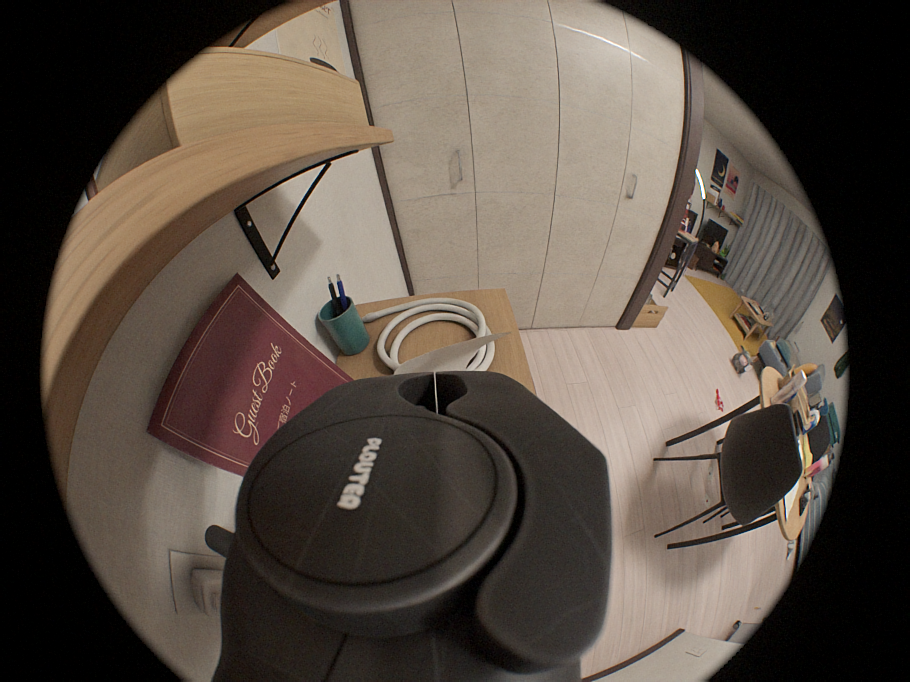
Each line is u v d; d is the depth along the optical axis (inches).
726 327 48.85
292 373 9.54
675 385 42.31
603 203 27.90
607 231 32.50
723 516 19.74
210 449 4.97
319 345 15.00
